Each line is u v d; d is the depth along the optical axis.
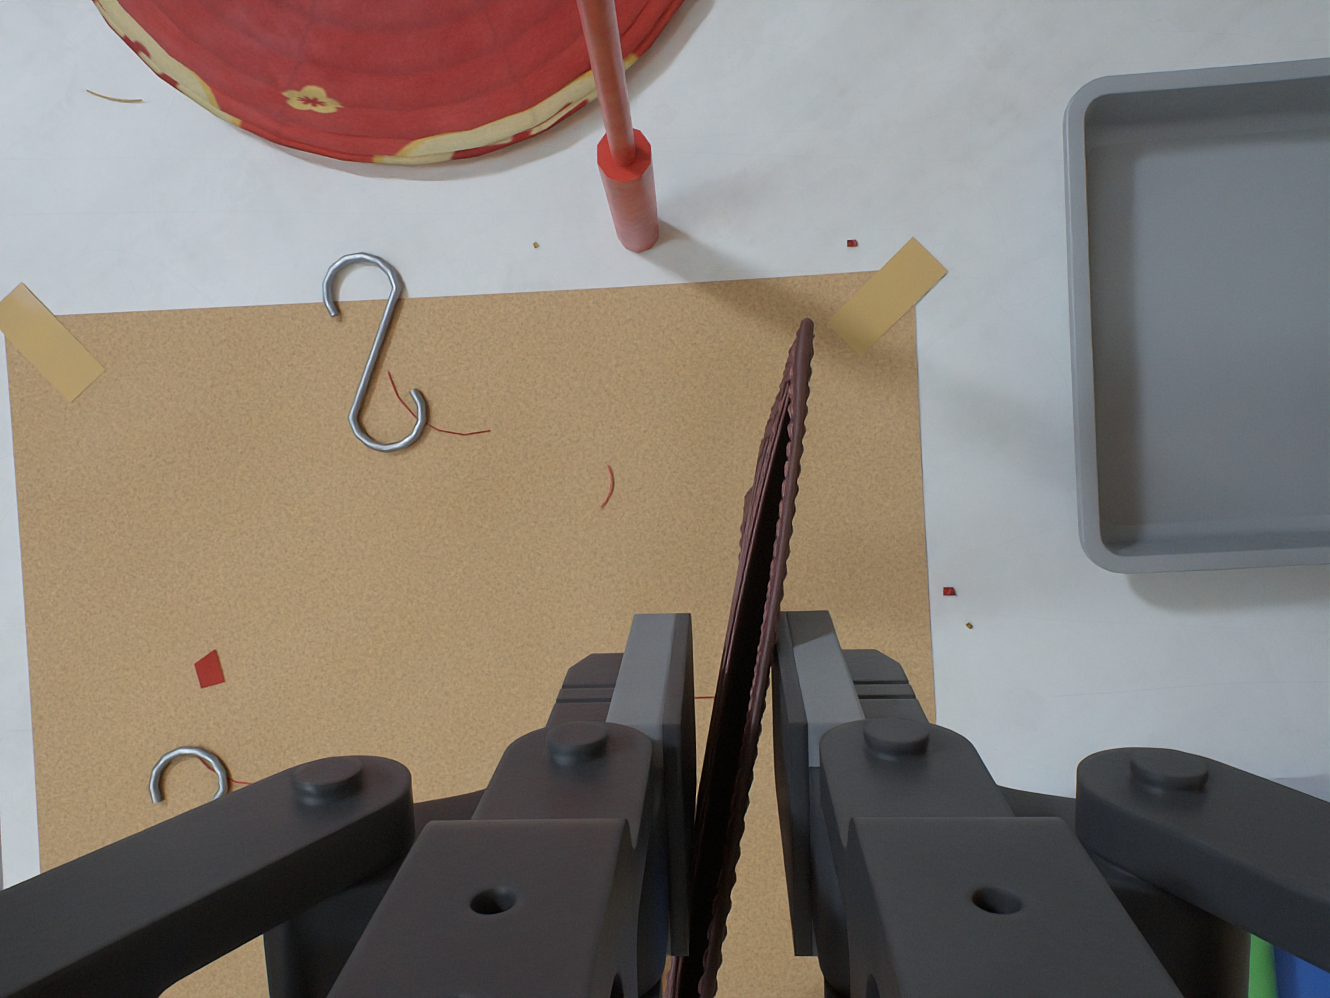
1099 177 0.401
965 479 0.406
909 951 0.052
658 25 0.396
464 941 0.055
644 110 0.405
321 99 0.395
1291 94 0.383
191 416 0.411
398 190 0.408
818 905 0.090
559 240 0.407
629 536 0.409
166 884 0.071
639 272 0.407
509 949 0.054
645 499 0.408
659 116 0.405
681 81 0.405
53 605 0.413
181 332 0.410
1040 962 0.051
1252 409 0.402
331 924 0.079
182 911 0.068
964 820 0.065
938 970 0.051
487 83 0.393
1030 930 0.054
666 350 0.407
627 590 0.409
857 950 0.066
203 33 0.395
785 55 0.404
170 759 0.411
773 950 0.411
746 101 0.404
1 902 0.070
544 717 0.411
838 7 0.403
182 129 0.409
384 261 0.405
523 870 0.061
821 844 0.087
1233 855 0.070
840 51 0.403
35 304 0.410
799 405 0.121
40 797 0.415
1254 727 0.406
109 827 0.415
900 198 0.404
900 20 0.403
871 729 0.087
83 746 0.414
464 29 0.392
